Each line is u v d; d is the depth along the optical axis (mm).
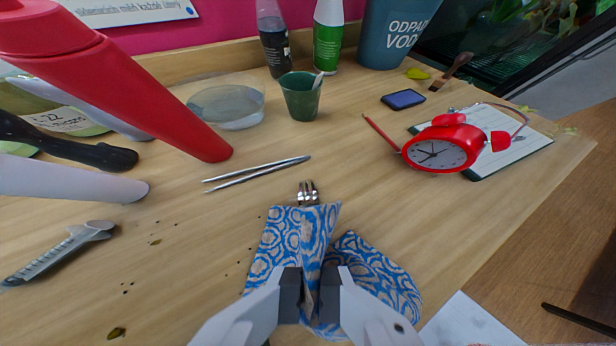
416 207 198
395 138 258
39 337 127
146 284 147
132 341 128
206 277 152
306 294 62
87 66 84
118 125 199
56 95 151
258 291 54
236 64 325
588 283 889
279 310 56
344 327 54
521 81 394
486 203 205
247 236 172
